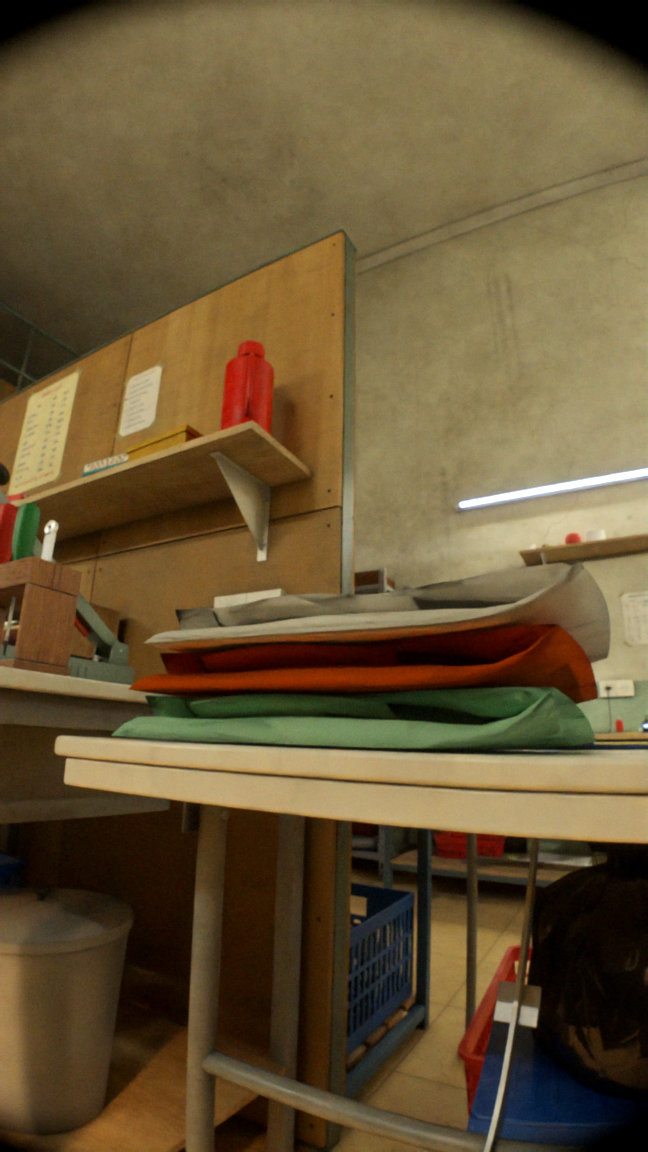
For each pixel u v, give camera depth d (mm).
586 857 2538
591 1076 362
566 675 347
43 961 616
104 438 1641
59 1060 604
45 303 5185
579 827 237
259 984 953
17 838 1348
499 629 329
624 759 232
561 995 408
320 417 1214
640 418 3190
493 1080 414
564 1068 404
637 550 3022
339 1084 878
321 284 1322
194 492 1277
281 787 321
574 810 240
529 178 3765
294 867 911
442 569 3629
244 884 1022
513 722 291
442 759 274
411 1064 1131
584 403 3397
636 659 2904
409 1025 1217
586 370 3439
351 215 4211
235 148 3667
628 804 229
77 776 414
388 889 1455
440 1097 995
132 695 633
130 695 630
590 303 3527
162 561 1365
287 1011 846
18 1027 591
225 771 346
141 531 1437
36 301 5154
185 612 468
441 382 3992
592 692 411
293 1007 858
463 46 2869
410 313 4301
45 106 3273
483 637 338
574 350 3513
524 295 3806
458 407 3867
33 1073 585
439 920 2224
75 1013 628
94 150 3648
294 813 313
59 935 640
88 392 1763
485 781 260
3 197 3988
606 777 233
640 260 3403
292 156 3725
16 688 525
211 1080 411
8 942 606
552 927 453
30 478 1819
